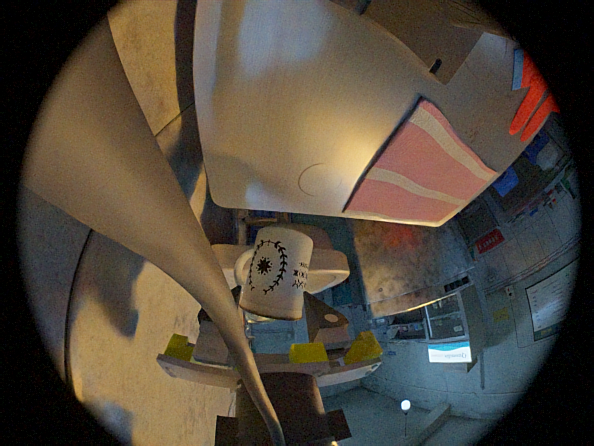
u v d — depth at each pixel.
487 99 0.075
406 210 0.260
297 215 1.550
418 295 0.666
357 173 0.188
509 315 0.650
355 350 0.096
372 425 1.179
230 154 0.151
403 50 0.068
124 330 0.057
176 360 0.060
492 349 0.681
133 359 0.054
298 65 0.087
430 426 0.591
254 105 0.112
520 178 0.692
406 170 0.179
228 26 0.054
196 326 0.196
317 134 0.142
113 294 0.056
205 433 0.092
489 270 1.072
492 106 0.078
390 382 2.026
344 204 0.241
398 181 0.196
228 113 0.114
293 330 3.374
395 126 0.132
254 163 0.165
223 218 0.419
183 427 0.062
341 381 0.088
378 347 0.094
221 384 0.068
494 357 0.600
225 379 0.065
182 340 0.080
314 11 0.051
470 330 0.851
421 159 0.162
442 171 0.178
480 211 1.271
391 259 0.801
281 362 0.083
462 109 0.098
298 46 0.074
